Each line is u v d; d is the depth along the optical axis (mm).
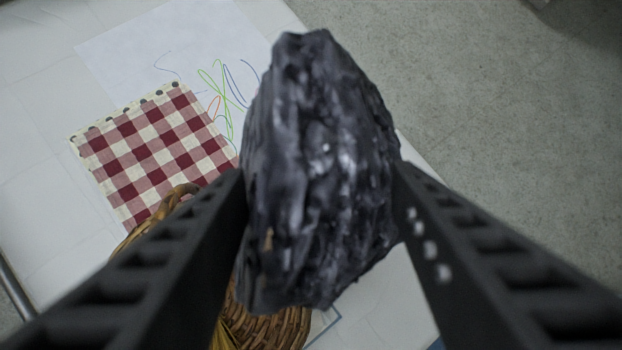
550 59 1973
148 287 51
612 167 1811
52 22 736
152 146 680
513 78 1900
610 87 1968
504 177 1714
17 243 602
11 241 602
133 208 642
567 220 1688
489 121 1799
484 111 1813
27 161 646
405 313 651
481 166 1716
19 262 595
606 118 1900
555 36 2029
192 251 57
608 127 1884
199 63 750
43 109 679
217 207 73
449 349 58
